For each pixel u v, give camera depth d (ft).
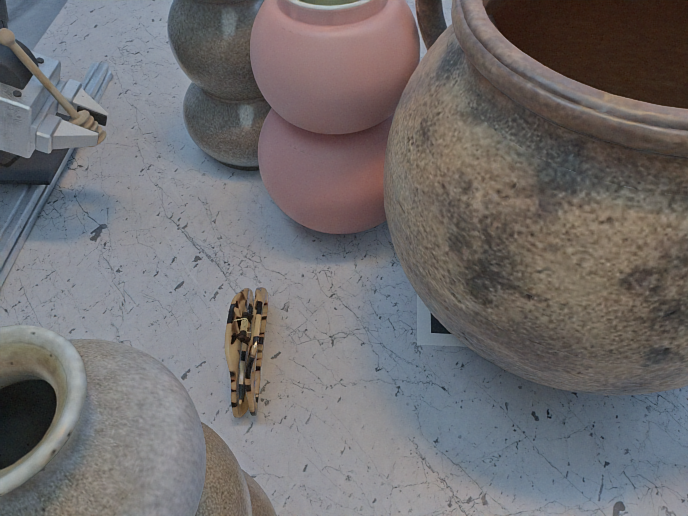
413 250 1.135
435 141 1.030
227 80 1.733
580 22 1.420
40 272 1.782
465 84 0.994
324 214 1.620
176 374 1.552
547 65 1.540
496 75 0.878
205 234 1.862
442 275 1.077
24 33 7.440
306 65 1.321
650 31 1.391
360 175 1.550
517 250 0.940
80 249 1.836
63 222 1.911
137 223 1.900
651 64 1.465
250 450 1.417
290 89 1.368
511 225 0.934
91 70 2.341
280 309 1.673
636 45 1.444
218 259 1.796
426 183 1.049
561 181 0.881
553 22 1.417
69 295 1.724
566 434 1.421
